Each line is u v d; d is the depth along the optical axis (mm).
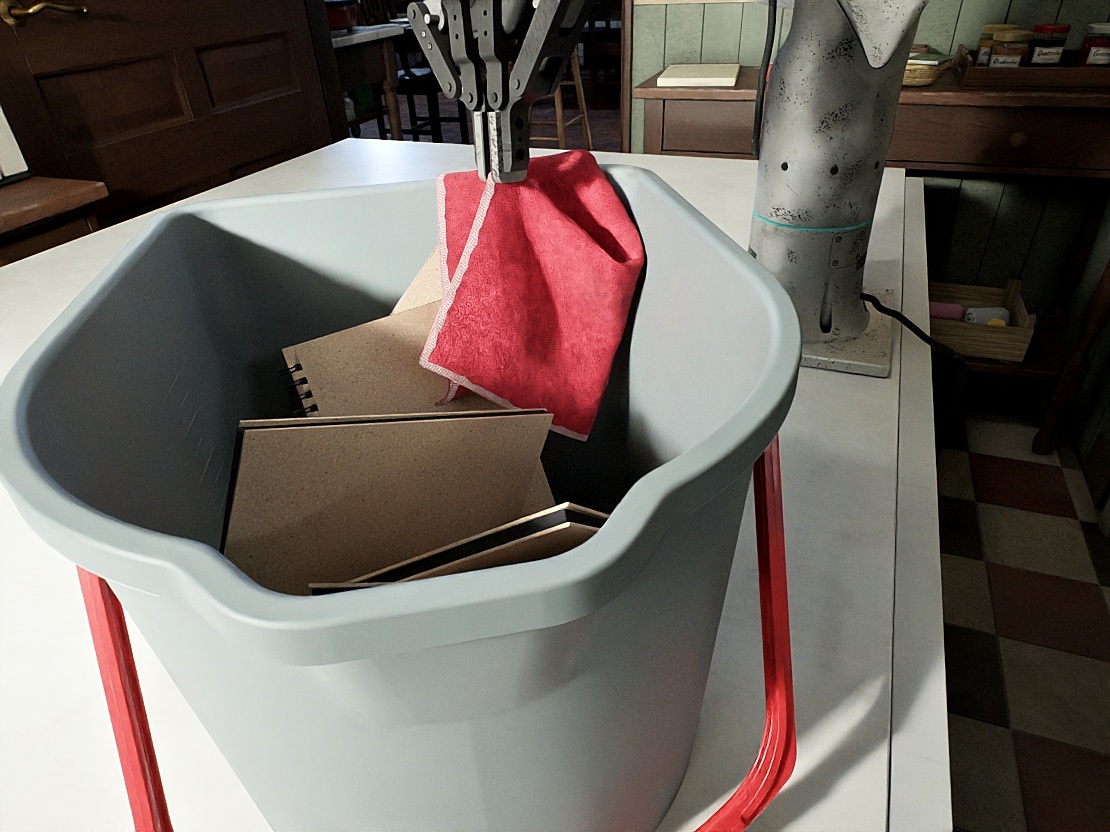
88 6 1538
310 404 417
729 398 334
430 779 241
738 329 317
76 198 1295
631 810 316
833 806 372
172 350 380
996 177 1735
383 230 451
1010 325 1805
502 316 431
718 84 1569
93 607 299
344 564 357
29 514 192
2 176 1336
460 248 448
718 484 201
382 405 432
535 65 355
